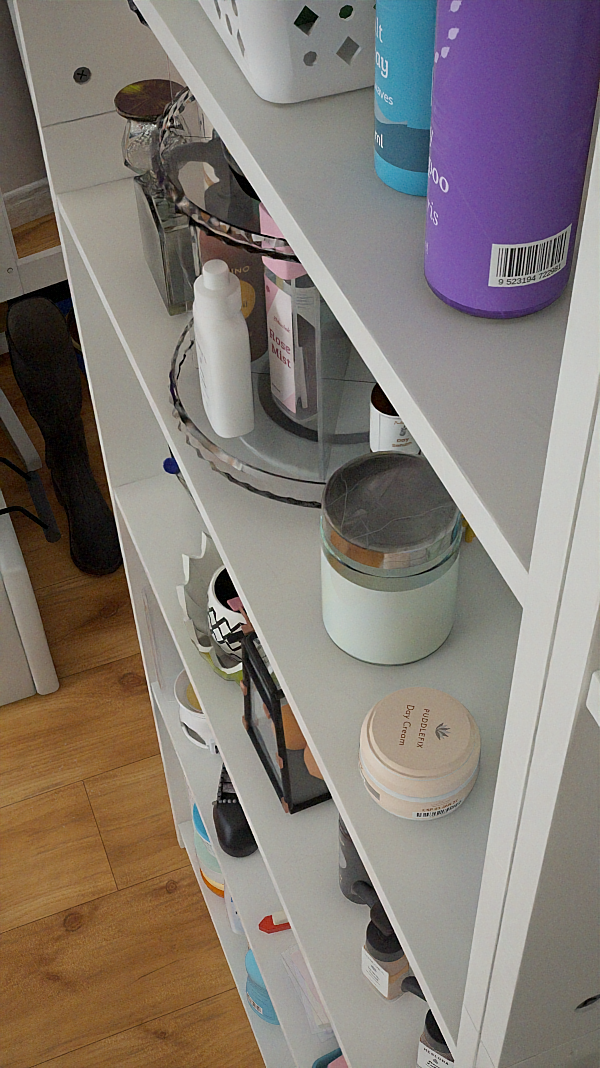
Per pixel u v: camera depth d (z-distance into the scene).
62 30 1.025
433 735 0.705
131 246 1.070
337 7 0.515
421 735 0.705
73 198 1.116
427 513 0.729
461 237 0.431
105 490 2.439
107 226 1.089
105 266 1.054
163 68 1.077
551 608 0.365
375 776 0.706
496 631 0.806
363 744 0.711
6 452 2.511
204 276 0.821
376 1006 1.018
